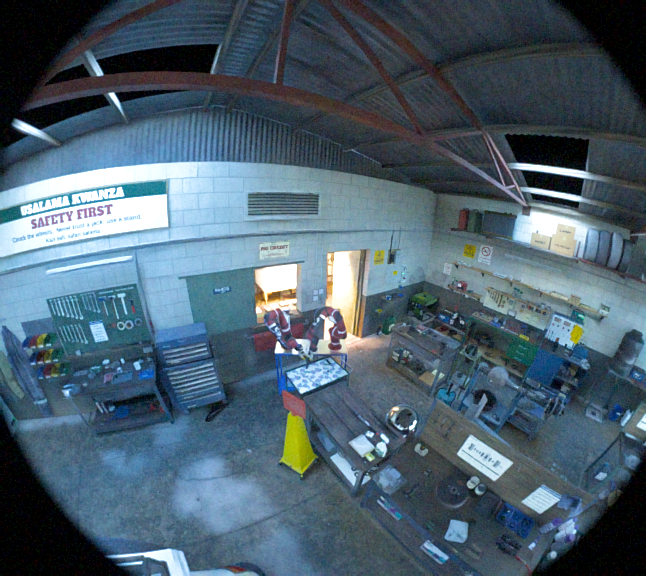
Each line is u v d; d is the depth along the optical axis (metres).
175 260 2.505
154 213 2.173
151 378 2.164
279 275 6.441
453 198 4.856
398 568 1.041
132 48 0.689
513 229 3.586
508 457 1.070
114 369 2.100
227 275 2.959
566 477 1.410
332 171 3.423
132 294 2.227
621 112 0.525
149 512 1.183
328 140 3.308
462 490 1.117
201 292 2.801
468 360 3.181
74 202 1.505
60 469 0.981
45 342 1.415
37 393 1.339
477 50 0.845
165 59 0.987
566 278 3.015
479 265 4.605
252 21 0.890
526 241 3.627
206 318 2.935
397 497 1.252
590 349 2.600
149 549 0.449
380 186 4.078
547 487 0.765
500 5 0.439
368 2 0.702
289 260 3.480
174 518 1.242
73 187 1.454
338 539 1.381
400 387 3.618
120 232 1.974
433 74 1.129
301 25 0.961
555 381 3.136
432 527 0.972
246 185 2.760
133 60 0.813
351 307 5.069
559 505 0.619
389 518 1.500
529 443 2.152
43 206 1.235
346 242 4.018
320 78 1.629
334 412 2.163
